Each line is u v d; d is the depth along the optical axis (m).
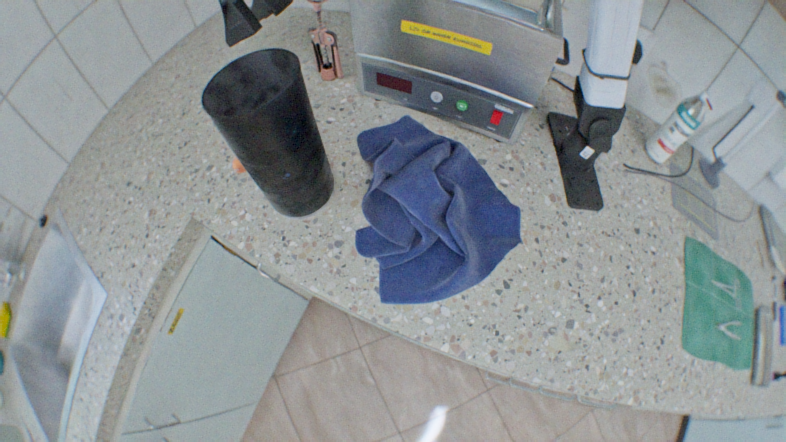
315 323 1.143
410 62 0.373
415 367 1.064
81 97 0.421
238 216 0.382
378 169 0.368
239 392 0.720
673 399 0.237
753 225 0.369
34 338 0.283
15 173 0.268
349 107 0.479
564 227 0.376
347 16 0.648
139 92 0.552
